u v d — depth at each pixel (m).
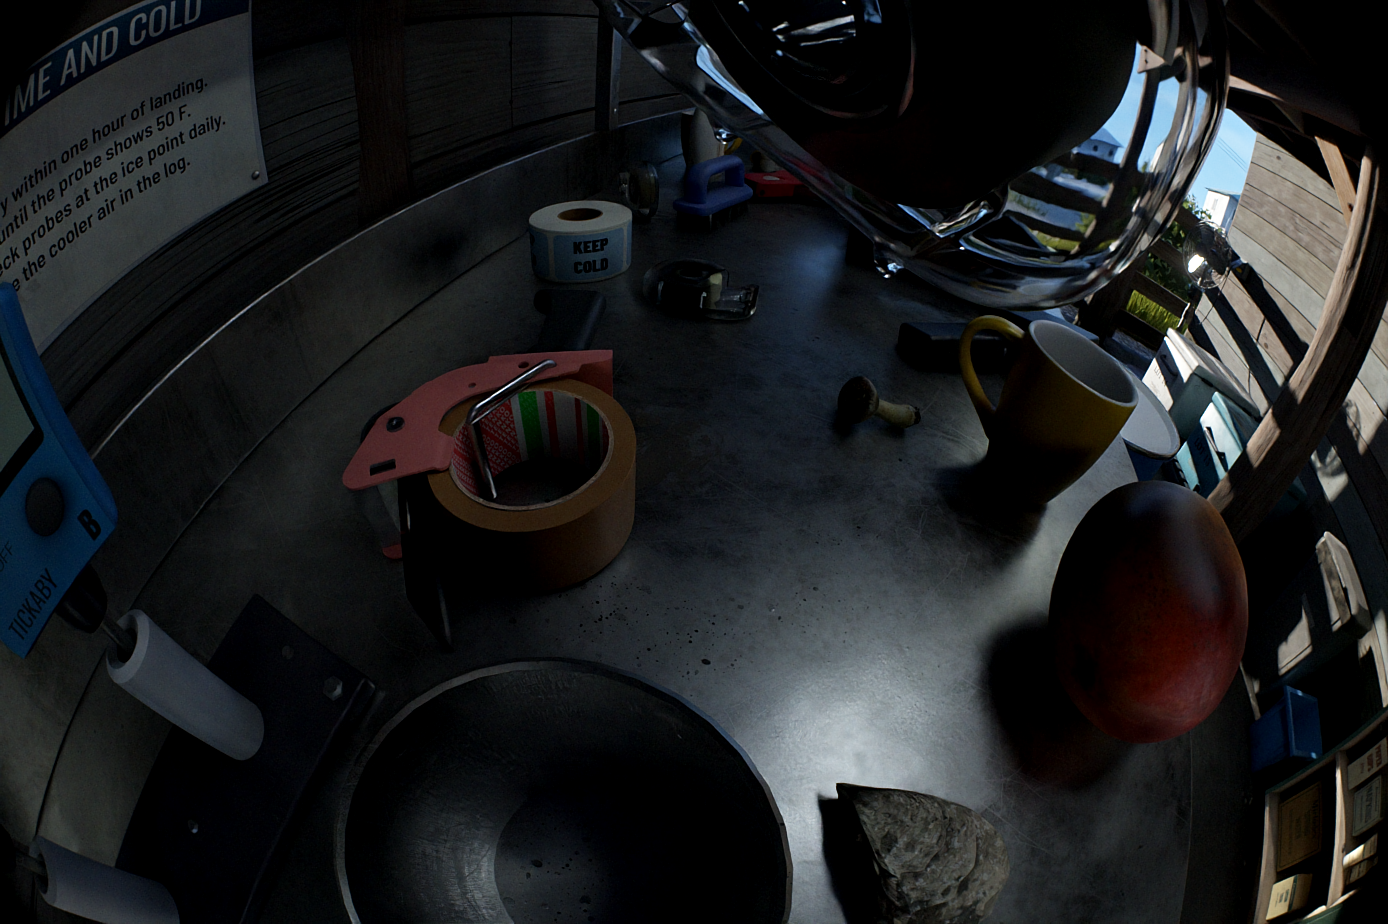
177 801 0.126
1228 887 0.512
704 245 0.544
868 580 0.266
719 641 0.239
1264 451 0.905
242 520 0.256
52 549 0.060
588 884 0.157
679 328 0.415
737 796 0.104
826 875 0.167
